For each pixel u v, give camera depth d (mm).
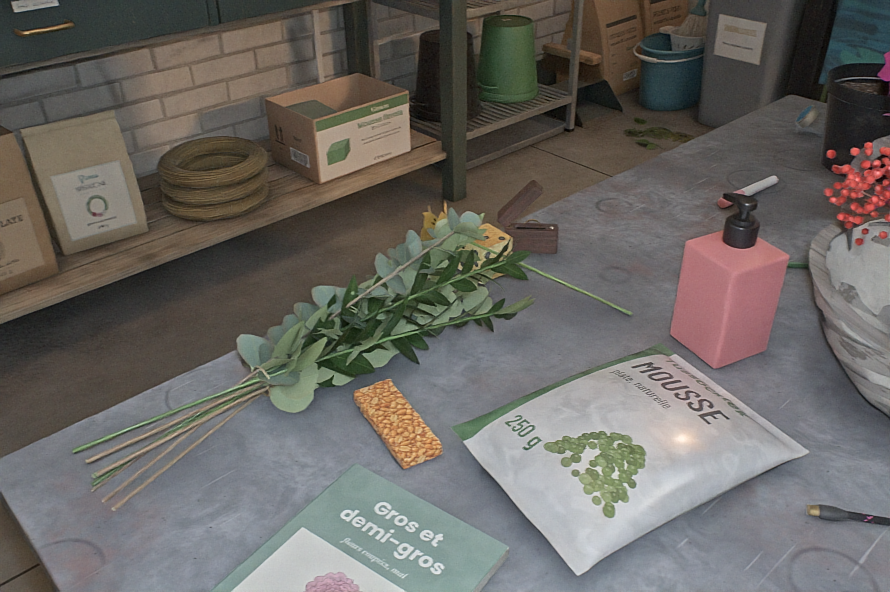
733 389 860
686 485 692
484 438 762
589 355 913
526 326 962
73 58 1709
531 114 2982
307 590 640
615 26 3384
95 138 2028
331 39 2793
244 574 653
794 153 1384
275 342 819
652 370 815
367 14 2852
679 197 1247
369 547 675
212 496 741
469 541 679
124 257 2054
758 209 1210
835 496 733
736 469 716
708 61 3097
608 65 3404
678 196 1250
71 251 2068
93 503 735
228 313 2139
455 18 2353
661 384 789
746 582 656
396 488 730
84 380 1908
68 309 2163
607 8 3347
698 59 3274
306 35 2723
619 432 724
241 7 1895
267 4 1936
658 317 975
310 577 650
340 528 692
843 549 683
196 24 1838
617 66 3447
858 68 1329
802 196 1245
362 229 2524
